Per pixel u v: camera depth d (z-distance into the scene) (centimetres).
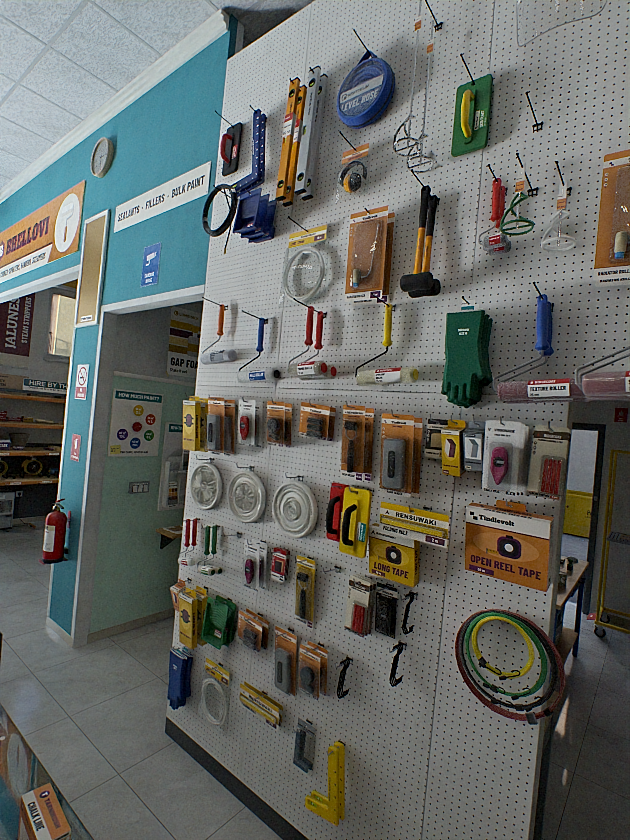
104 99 340.7
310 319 189.2
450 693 152.4
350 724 176.6
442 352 162.3
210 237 255.7
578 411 508.5
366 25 194.0
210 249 254.9
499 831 139.5
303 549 197.5
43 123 377.0
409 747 160.4
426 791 155.3
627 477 475.2
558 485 129.9
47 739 239.8
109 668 310.9
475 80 157.4
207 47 270.8
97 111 351.3
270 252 223.2
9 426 576.0
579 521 898.9
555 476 131.2
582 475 996.3
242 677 216.6
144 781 218.9
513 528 134.5
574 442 1010.6
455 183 163.2
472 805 145.2
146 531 374.2
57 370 667.9
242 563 221.6
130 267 312.7
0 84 332.6
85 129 370.2
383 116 185.3
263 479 216.0
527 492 135.9
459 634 149.8
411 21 179.5
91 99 341.8
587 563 386.0
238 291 236.9
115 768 225.0
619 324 128.4
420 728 158.3
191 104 277.6
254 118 227.3
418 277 155.6
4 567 473.7
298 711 193.5
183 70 286.4
